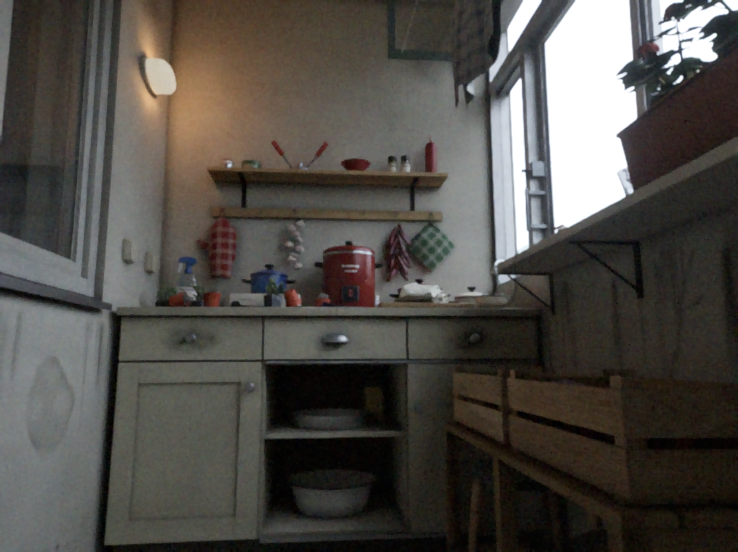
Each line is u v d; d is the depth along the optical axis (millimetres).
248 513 1819
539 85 2200
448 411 1928
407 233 2562
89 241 1767
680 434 817
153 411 1851
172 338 1886
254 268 2474
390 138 2628
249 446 1852
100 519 1815
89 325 1701
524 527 1889
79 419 1643
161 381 1861
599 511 821
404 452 1941
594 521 1433
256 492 1832
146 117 2230
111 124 1891
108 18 1910
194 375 1873
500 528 1265
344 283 2220
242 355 1897
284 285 2278
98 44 1872
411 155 2624
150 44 2282
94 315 1737
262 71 2625
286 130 2589
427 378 1939
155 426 1844
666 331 1292
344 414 2295
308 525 1906
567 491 926
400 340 1952
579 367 1717
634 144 1087
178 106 2562
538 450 1122
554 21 2070
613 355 1521
